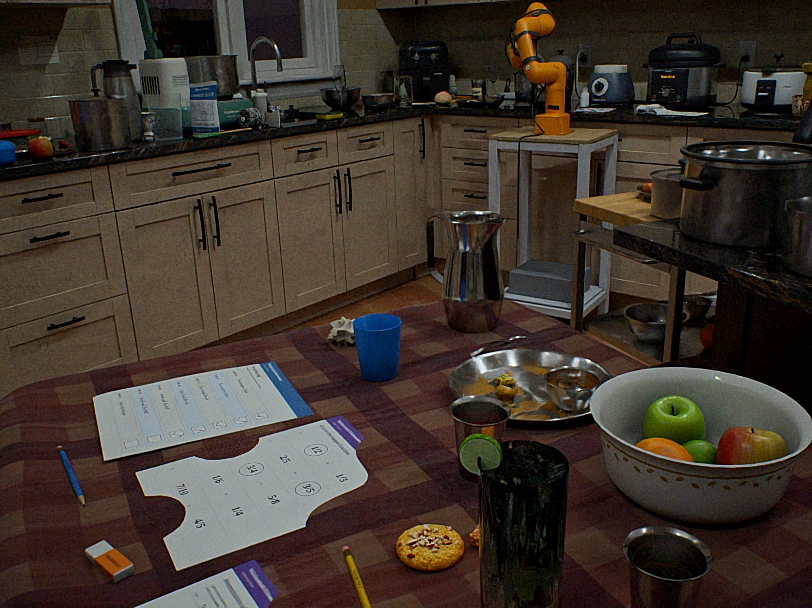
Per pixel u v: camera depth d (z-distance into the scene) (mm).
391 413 1074
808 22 3233
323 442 1000
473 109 3686
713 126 3038
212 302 3037
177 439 1014
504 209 3760
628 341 1787
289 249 3301
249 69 3758
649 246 1285
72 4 2727
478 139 3755
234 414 1079
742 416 922
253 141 3065
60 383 1155
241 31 3680
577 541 791
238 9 3616
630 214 1638
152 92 3057
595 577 738
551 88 3110
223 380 1188
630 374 950
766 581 724
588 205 1752
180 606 716
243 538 812
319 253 3457
